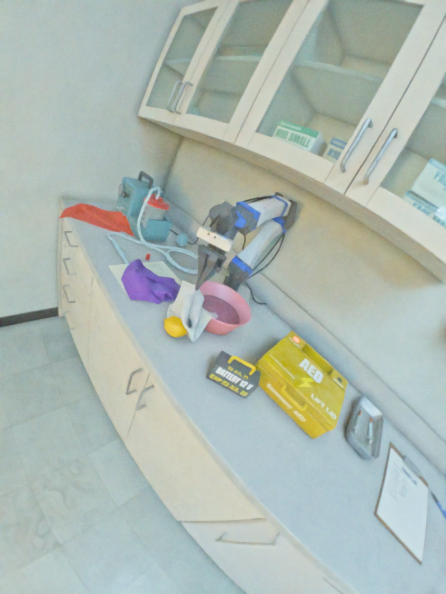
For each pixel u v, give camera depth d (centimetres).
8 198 72.8
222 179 102.1
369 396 71.0
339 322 77.4
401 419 63.2
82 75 60.8
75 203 92.4
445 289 52.2
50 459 73.0
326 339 80.3
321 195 65.4
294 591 34.8
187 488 54.3
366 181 36.5
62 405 95.4
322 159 43.0
